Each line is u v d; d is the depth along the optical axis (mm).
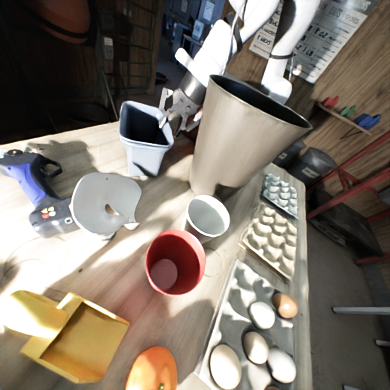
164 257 319
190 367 237
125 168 452
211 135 322
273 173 778
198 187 449
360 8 1313
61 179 360
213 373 220
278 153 339
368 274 1747
